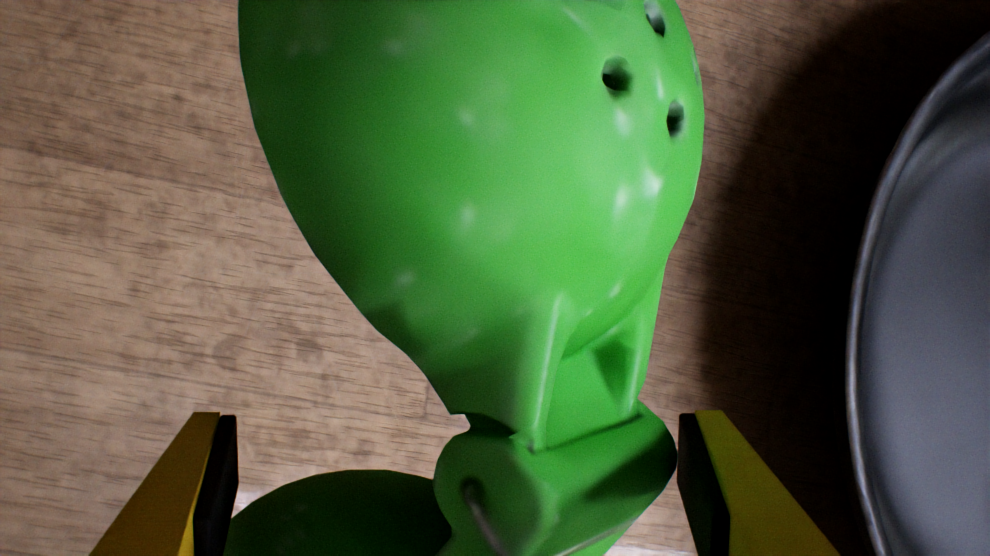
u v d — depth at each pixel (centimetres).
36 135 43.7
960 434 55.6
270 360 46.1
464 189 21.1
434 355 22.4
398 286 21.7
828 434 54.0
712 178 52.5
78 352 43.9
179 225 45.2
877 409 54.2
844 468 51.2
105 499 44.0
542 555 22.9
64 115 44.0
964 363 55.8
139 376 44.6
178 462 23.4
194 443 24.0
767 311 53.2
